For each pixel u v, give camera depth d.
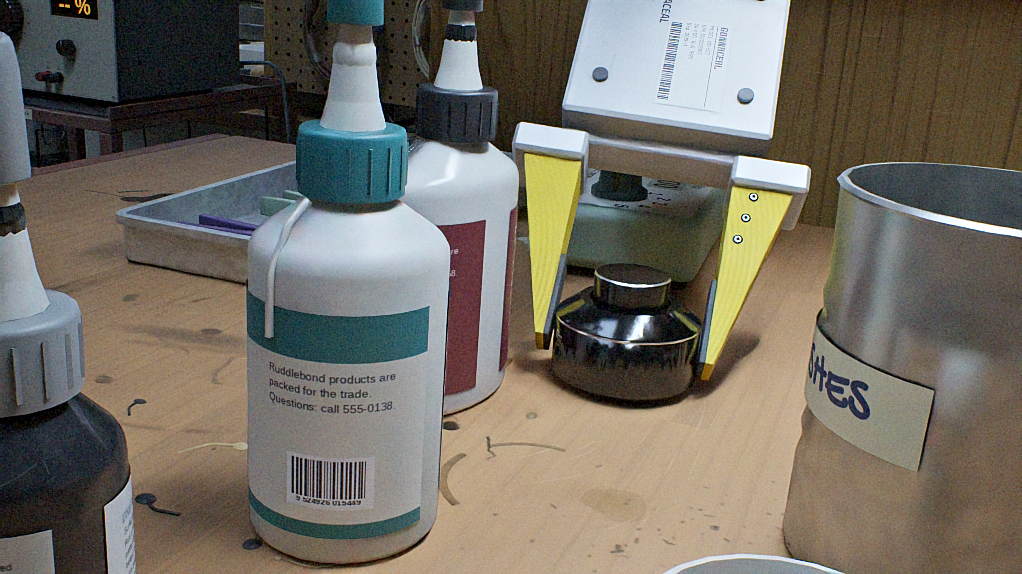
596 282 0.345
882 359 0.222
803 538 0.249
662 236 0.452
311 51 1.693
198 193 0.492
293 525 0.237
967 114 0.652
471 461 0.295
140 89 1.449
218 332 0.368
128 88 1.427
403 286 0.223
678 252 0.452
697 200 0.487
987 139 0.651
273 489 0.238
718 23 0.393
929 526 0.221
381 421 0.230
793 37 0.681
